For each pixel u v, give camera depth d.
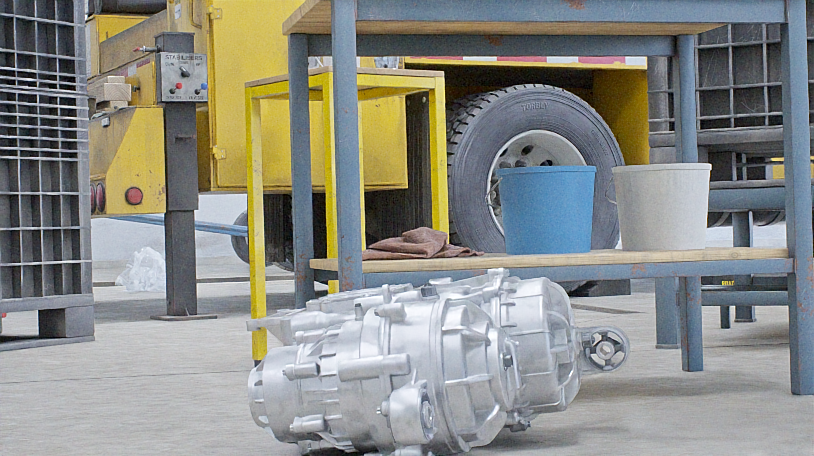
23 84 4.920
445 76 8.414
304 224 3.272
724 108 4.106
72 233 5.090
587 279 2.860
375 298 2.216
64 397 3.317
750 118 4.076
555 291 2.376
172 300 6.249
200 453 2.407
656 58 4.141
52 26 5.006
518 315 2.331
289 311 2.454
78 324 5.050
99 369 3.999
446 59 6.809
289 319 2.304
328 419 2.130
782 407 2.780
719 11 2.931
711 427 2.539
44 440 2.616
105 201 6.107
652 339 4.482
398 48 3.341
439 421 2.082
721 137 4.065
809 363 2.965
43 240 4.981
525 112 6.996
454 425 2.095
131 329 5.692
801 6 2.968
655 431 2.510
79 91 5.083
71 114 5.086
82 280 5.076
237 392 3.319
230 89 6.304
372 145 6.598
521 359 2.313
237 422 2.790
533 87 7.036
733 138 4.051
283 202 8.429
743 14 2.943
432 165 3.805
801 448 2.279
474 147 6.870
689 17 2.915
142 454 2.415
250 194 3.915
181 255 6.257
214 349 4.582
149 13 8.152
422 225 6.810
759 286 4.652
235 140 6.310
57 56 4.997
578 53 3.443
